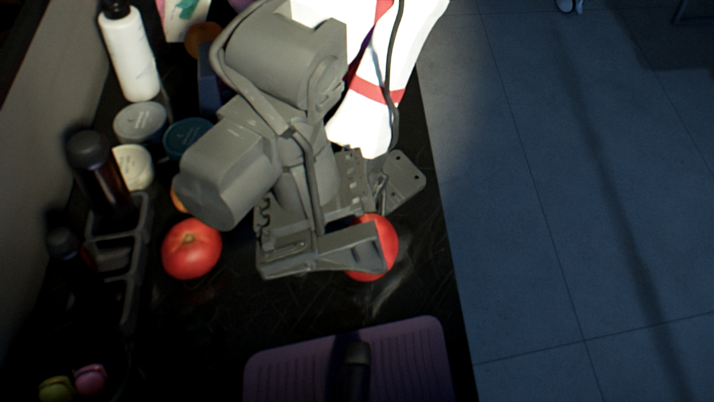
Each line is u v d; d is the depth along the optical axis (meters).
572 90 2.105
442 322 0.691
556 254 1.629
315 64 0.445
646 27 2.448
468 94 2.006
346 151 0.589
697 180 1.905
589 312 1.526
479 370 1.380
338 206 0.529
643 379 1.429
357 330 0.666
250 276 0.691
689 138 2.033
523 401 1.348
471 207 1.691
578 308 1.529
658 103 2.132
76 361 0.577
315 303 0.682
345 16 0.476
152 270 0.677
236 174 0.432
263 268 0.500
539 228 1.679
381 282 0.713
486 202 1.711
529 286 1.549
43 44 0.697
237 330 0.647
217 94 0.819
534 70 2.147
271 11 0.465
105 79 0.895
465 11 2.323
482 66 2.115
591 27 2.386
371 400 0.617
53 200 0.710
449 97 1.981
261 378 0.616
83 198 0.725
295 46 0.443
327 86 0.465
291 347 0.642
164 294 0.661
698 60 2.350
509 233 1.651
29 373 0.527
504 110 1.981
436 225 0.780
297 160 0.498
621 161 1.908
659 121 2.068
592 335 1.484
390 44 0.585
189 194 0.439
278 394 0.608
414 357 0.656
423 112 0.916
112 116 0.816
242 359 0.628
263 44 0.443
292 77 0.435
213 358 0.624
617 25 2.424
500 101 2.007
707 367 1.476
